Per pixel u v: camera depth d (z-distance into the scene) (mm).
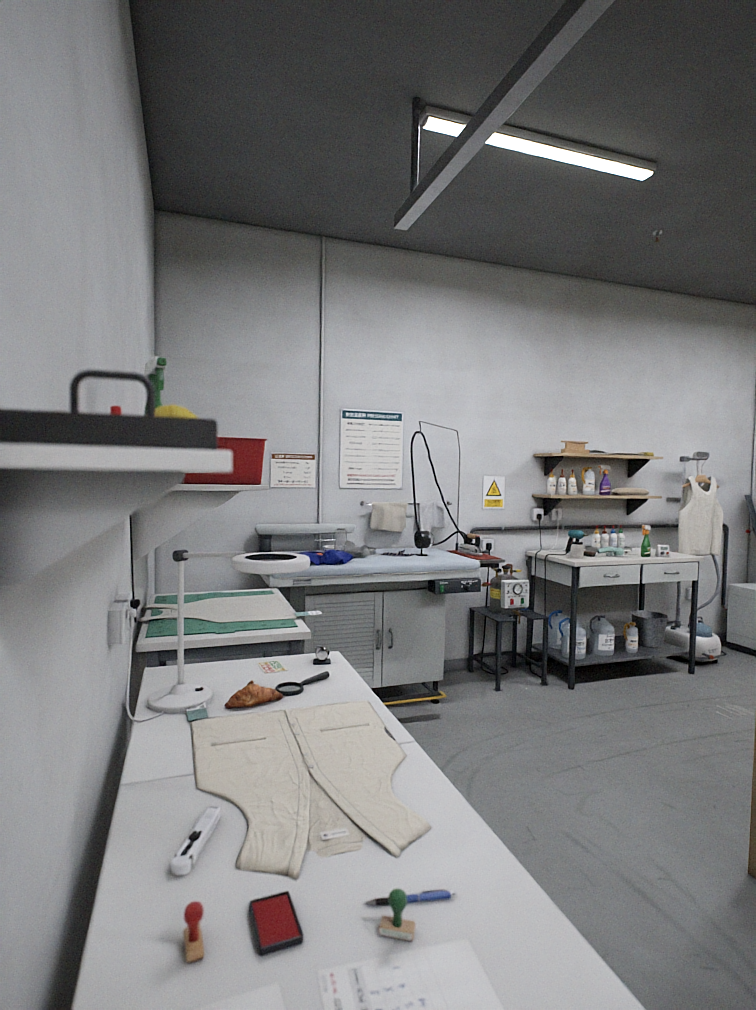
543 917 813
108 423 541
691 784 2547
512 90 1533
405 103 2273
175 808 1062
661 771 2657
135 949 746
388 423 3745
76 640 966
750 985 1533
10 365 601
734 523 4815
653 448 4491
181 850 914
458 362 3899
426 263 3787
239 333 3416
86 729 1065
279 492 3541
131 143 1898
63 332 858
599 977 717
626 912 1784
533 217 3242
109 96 1359
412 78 2130
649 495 4501
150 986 693
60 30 833
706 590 4749
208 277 3343
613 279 4217
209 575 3428
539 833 2175
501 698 3507
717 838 2164
